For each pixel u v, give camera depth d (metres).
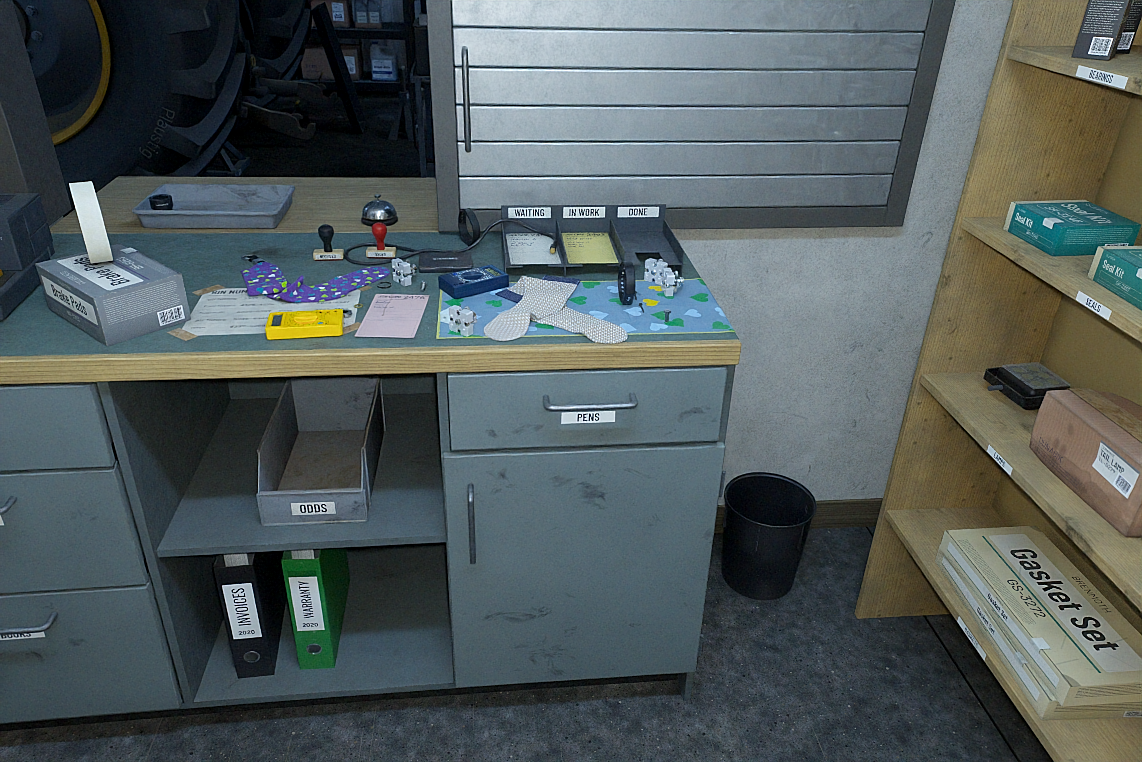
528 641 1.824
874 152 1.990
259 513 1.746
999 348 1.877
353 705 1.962
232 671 1.905
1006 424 1.707
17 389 1.419
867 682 2.062
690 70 1.857
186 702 1.828
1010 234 1.624
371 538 1.686
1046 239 1.534
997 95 1.601
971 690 2.055
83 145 4.219
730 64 1.858
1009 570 1.745
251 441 1.977
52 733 1.887
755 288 2.165
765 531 2.162
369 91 8.301
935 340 1.850
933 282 2.212
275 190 2.139
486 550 1.691
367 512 1.721
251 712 1.940
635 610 1.813
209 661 1.929
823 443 2.428
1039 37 1.558
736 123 1.922
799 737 1.919
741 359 2.263
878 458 2.475
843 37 1.856
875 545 2.126
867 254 2.152
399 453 1.949
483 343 1.496
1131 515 1.391
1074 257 1.521
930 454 2.002
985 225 1.668
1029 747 1.921
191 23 3.969
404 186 2.315
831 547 2.495
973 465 2.032
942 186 2.085
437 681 1.892
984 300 1.814
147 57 4.022
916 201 2.096
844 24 1.844
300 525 1.716
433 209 2.148
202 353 1.434
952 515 2.061
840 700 2.013
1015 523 2.009
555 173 1.933
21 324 1.511
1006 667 1.648
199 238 1.915
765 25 1.827
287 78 6.355
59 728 1.898
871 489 2.529
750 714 1.969
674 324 1.585
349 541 1.681
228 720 1.921
